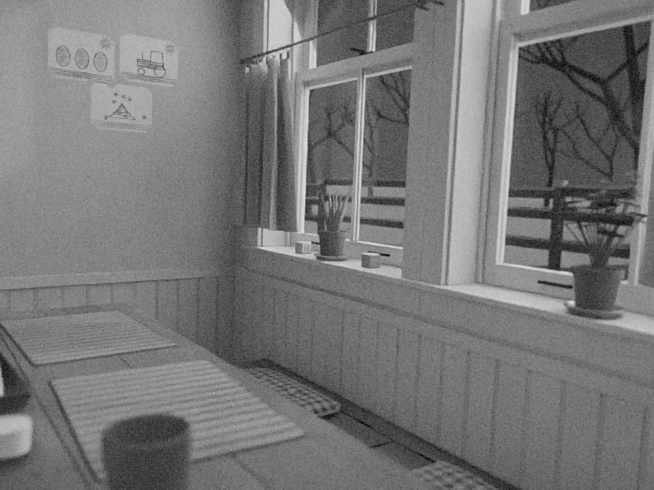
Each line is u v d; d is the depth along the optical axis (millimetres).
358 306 1698
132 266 2116
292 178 1893
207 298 2302
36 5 1852
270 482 678
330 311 1826
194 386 981
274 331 2112
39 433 783
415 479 699
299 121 2151
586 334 1119
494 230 1447
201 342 2307
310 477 693
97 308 1556
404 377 1558
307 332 1935
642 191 1157
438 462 1320
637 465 1060
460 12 1362
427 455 1410
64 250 1976
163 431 622
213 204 2276
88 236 2017
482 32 1400
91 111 1979
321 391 1824
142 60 2060
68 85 1931
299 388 1717
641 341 1035
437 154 1417
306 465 723
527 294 1343
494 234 1447
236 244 2339
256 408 895
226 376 1039
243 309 2305
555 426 1194
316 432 822
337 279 1768
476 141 1428
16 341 1206
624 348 1060
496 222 1441
